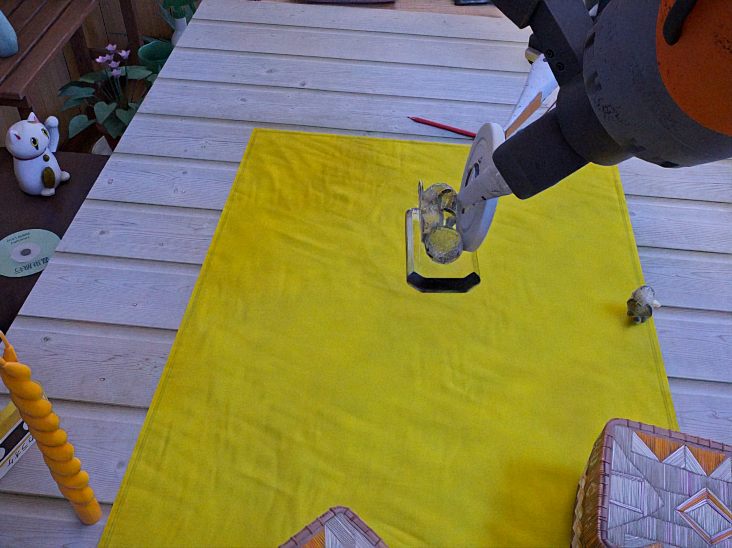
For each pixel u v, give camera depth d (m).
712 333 0.931
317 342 0.904
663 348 0.912
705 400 0.857
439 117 1.266
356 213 1.079
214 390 0.850
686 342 0.919
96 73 1.716
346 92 1.316
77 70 2.320
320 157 1.175
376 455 0.795
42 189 1.428
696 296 0.977
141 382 0.857
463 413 0.836
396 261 1.009
